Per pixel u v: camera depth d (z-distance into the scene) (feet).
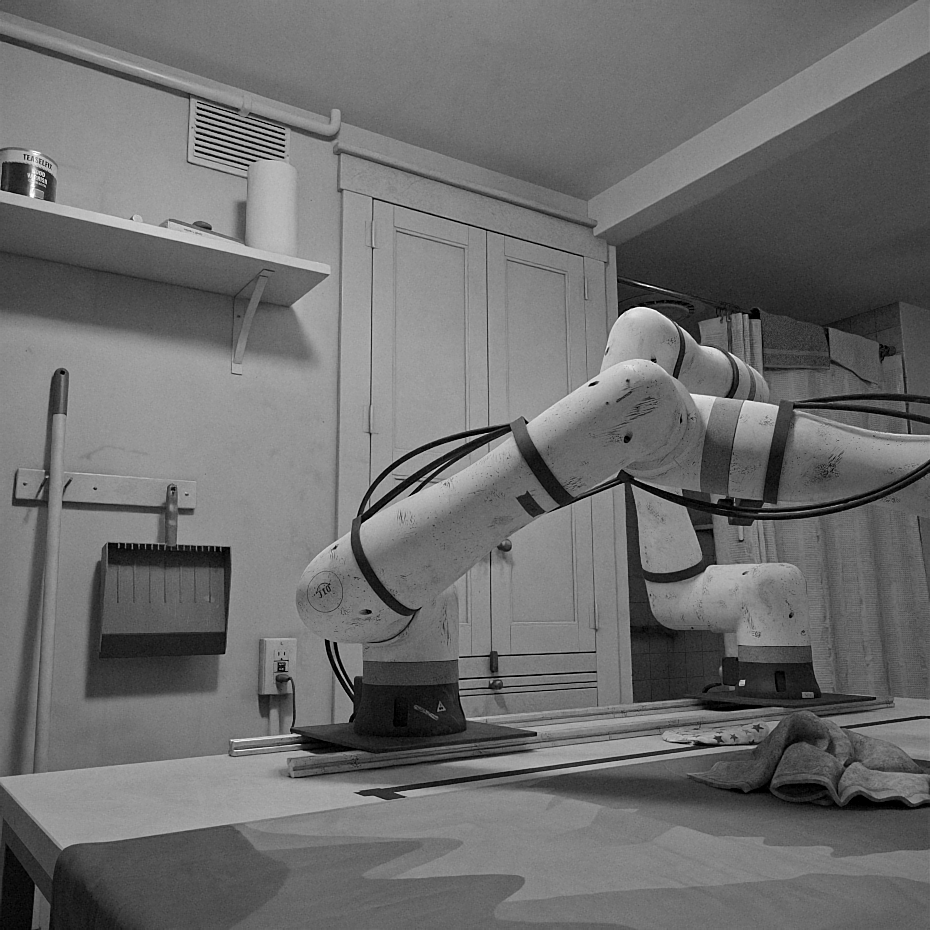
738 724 4.740
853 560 10.351
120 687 5.657
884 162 7.913
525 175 8.086
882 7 5.894
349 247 6.984
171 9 5.859
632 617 12.158
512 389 7.704
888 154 7.776
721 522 9.366
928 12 5.763
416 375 7.182
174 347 6.168
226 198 6.545
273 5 5.824
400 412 7.048
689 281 10.700
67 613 5.552
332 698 6.402
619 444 3.101
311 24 6.011
